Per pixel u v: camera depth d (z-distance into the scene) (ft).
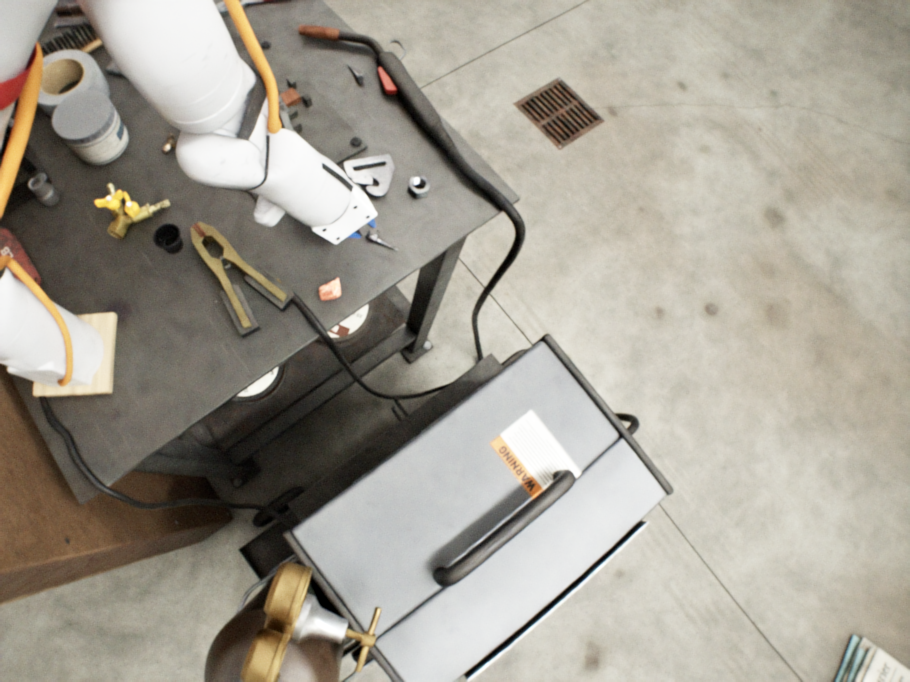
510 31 6.352
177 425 2.153
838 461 4.957
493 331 5.236
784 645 4.464
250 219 2.416
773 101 6.222
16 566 1.630
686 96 6.178
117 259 2.348
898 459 4.979
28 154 2.474
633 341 5.252
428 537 2.072
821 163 5.979
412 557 2.049
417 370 5.109
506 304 5.317
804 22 6.622
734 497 4.837
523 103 6.031
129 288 2.311
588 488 2.137
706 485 4.866
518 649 4.432
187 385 2.200
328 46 2.718
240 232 2.397
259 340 2.262
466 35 6.303
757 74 6.338
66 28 2.731
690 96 6.182
